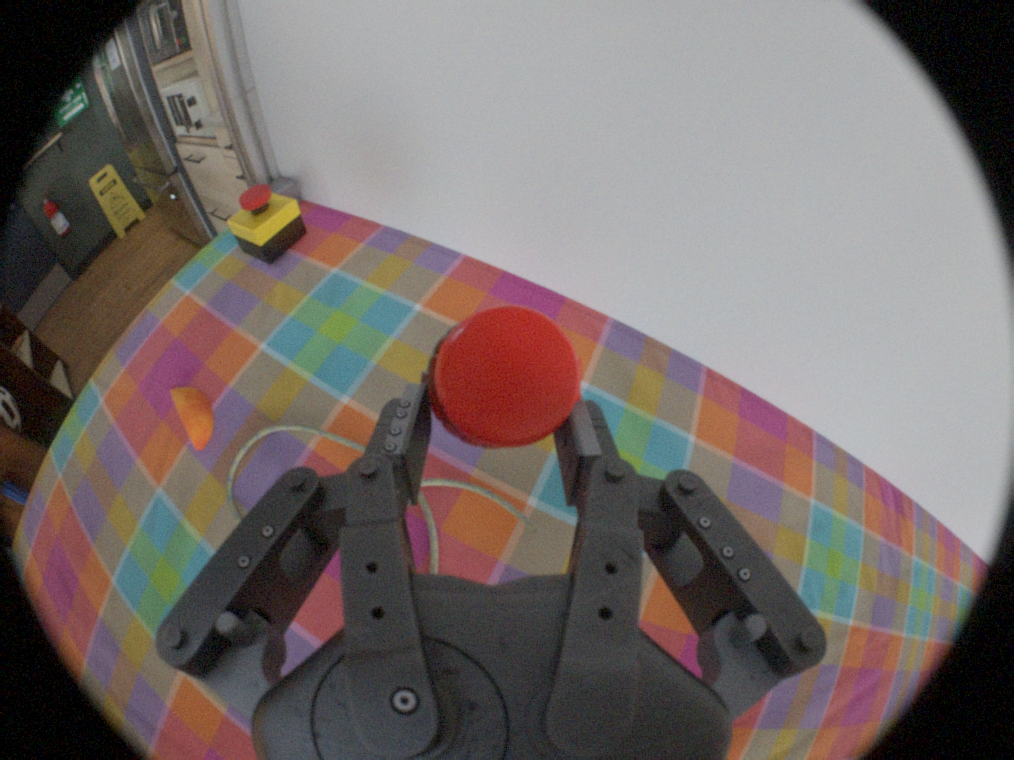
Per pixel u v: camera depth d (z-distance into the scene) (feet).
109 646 0.419
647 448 0.963
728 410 1.056
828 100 0.363
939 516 0.846
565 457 0.348
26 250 2.809
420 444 0.354
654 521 0.261
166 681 0.445
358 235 1.282
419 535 0.793
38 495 0.539
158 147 2.904
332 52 0.725
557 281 1.175
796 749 0.454
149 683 0.417
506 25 0.556
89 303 4.372
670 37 0.447
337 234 1.279
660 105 0.585
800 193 0.557
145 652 0.466
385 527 0.205
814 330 0.788
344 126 0.971
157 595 0.570
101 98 2.831
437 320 1.107
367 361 1.010
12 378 1.737
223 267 1.154
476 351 0.306
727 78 0.460
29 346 2.311
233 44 0.682
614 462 0.276
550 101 0.689
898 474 0.905
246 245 1.130
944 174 0.261
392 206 1.217
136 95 2.035
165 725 0.360
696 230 0.788
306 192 1.344
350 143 1.028
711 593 0.202
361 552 0.187
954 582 0.661
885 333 0.631
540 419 0.312
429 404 0.408
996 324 0.310
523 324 0.314
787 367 0.940
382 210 1.256
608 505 0.244
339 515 0.256
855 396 0.838
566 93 0.656
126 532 0.626
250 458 0.822
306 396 0.934
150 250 5.217
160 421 0.819
